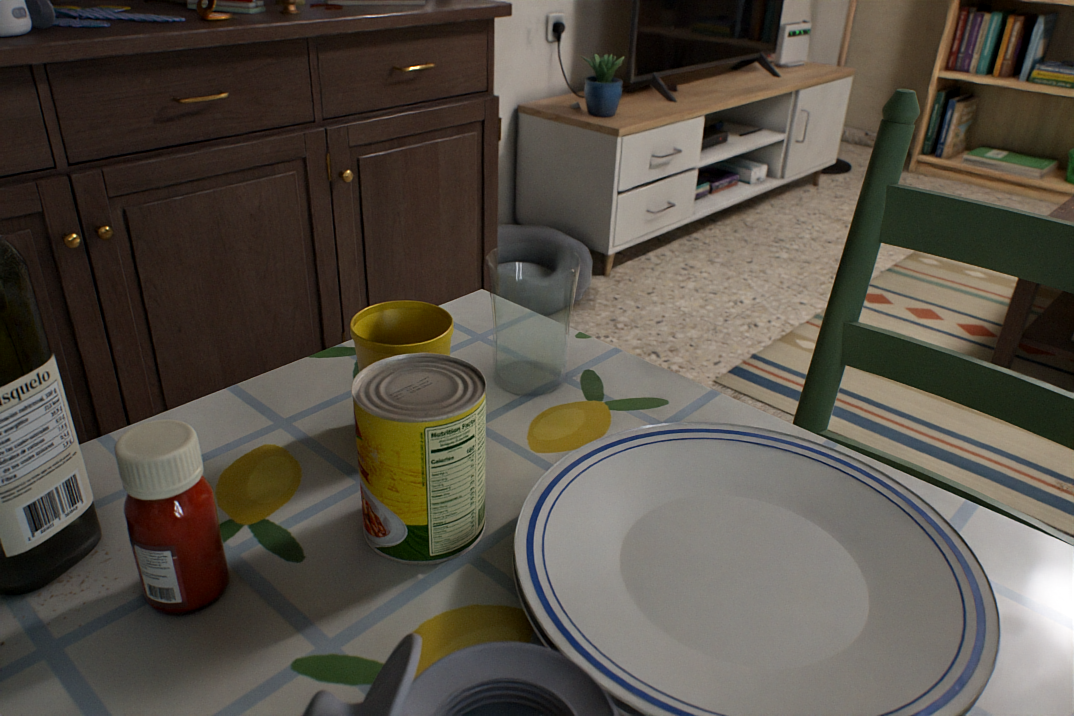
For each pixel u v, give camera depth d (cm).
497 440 61.3
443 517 48.4
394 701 31.6
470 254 215.9
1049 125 380.6
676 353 234.0
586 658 40.3
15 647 43.5
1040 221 71.1
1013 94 386.2
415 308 61.0
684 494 54.1
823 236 319.7
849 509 52.3
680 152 271.9
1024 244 72.5
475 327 77.0
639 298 265.2
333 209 180.0
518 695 35.0
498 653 35.2
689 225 325.7
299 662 43.2
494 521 53.4
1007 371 75.5
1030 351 240.5
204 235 160.4
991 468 189.7
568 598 44.3
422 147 191.9
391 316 60.9
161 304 158.9
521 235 273.4
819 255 302.4
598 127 254.8
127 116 144.4
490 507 54.6
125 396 160.0
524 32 267.2
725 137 314.3
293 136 166.6
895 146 76.6
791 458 56.0
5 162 133.3
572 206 272.8
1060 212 214.3
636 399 66.9
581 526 50.0
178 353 165.2
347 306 192.0
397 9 176.3
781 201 355.4
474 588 48.2
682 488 54.4
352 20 165.0
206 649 43.8
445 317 59.7
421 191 196.3
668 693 39.0
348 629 45.3
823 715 38.5
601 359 72.4
